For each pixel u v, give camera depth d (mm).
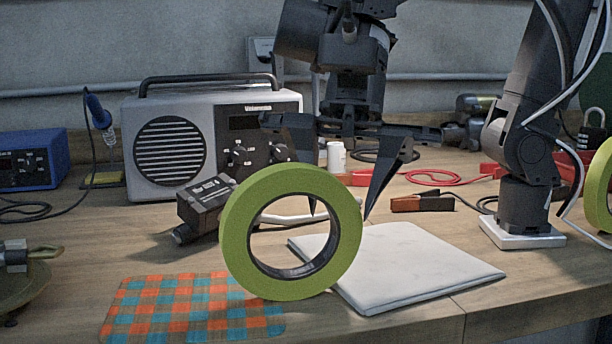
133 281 481
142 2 923
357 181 798
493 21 1116
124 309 428
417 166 925
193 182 724
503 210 572
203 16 960
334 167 866
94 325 403
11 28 871
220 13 966
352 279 474
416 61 1094
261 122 488
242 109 716
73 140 940
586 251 541
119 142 964
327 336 395
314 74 980
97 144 954
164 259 535
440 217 660
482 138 577
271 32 1001
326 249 458
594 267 500
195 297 453
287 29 471
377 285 462
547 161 523
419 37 1081
